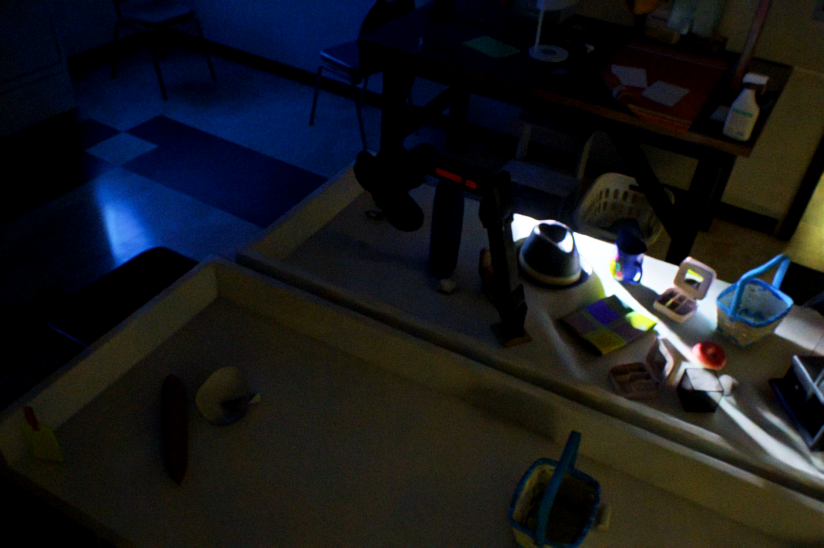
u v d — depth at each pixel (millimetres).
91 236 3644
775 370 1947
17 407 1600
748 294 2086
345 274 2165
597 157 4317
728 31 3593
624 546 1508
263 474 1595
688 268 2109
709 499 1590
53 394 1660
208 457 1622
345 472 1612
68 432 1654
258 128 4644
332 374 1843
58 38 4339
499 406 1758
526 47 3496
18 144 4313
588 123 3137
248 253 2086
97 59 5300
